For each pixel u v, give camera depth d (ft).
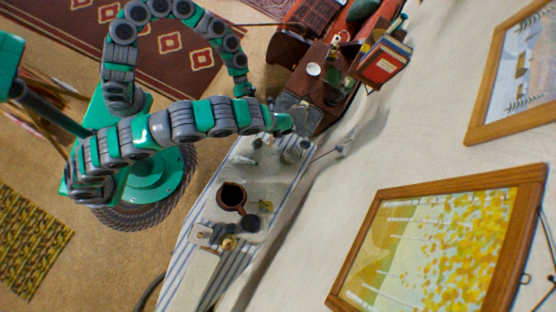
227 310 5.202
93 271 6.029
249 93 3.916
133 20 2.874
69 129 3.336
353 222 2.646
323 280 2.515
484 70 1.899
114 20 2.823
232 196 4.191
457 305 1.149
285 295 3.109
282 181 4.418
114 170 2.445
